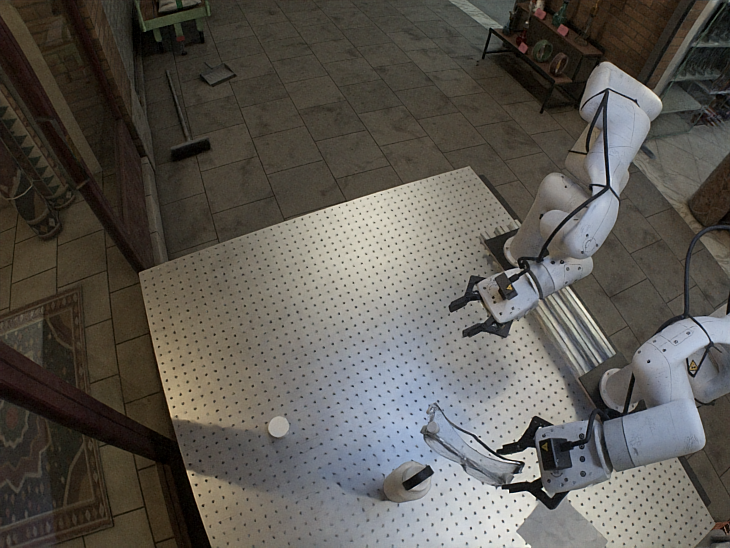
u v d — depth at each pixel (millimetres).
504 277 754
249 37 3497
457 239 1269
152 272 1143
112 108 1967
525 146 2883
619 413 558
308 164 2624
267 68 3207
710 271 2433
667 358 488
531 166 2772
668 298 2284
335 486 894
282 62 3266
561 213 771
